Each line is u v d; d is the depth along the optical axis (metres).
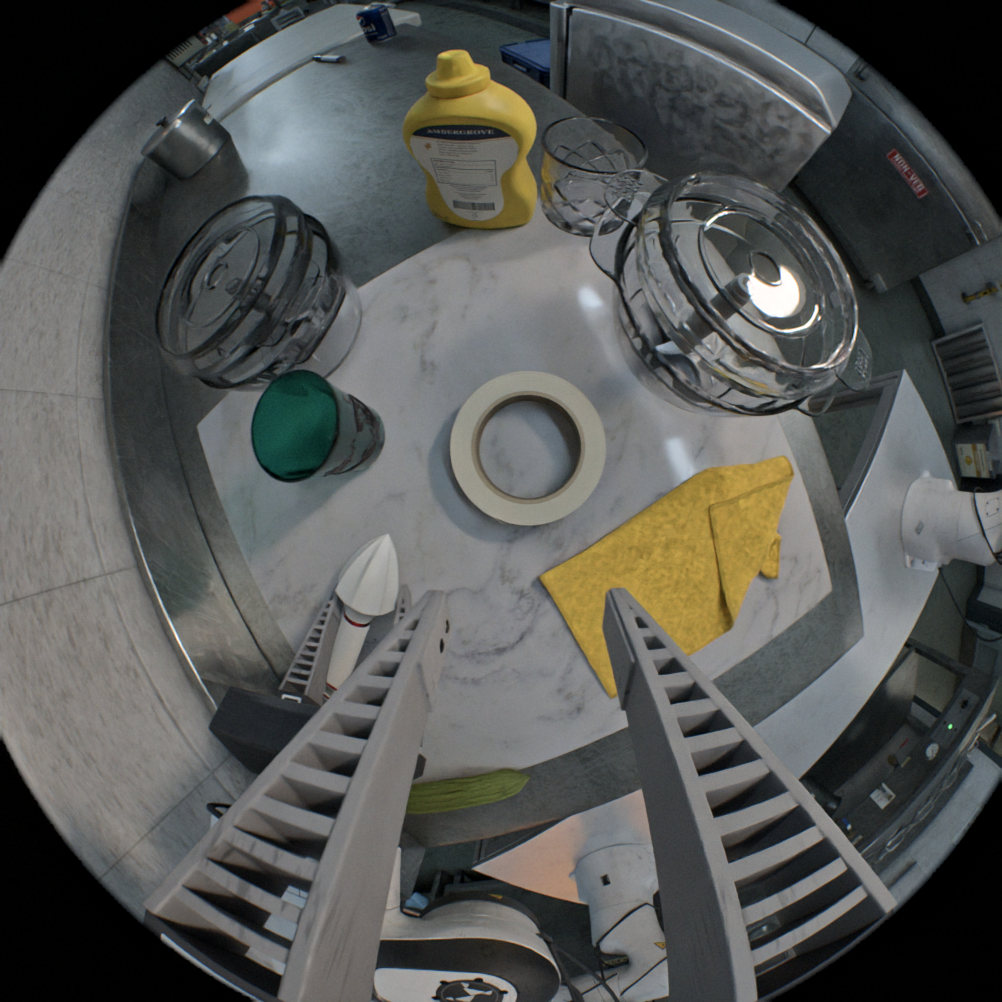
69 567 0.149
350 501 0.317
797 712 0.445
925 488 0.372
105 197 0.150
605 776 0.323
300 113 0.291
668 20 0.173
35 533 0.112
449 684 0.323
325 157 0.296
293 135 0.295
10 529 0.077
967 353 0.723
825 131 0.226
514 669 0.318
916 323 0.996
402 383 0.308
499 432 0.307
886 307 1.016
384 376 0.309
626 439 0.302
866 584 0.426
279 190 0.302
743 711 0.311
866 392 0.511
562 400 0.278
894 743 0.897
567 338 0.299
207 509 0.329
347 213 0.301
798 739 0.448
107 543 0.207
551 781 0.326
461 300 0.301
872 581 0.425
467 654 0.320
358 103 0.287
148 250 0.292
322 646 0.253
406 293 0.303
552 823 0.487
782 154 0.371
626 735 0.319
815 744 0.447
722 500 0.287
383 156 0.294
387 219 0.300
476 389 0.305
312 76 0.281
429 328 0.304
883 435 0.410
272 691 0.316
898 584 0.421
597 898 0.372
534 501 0.283
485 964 0.073
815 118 0.219
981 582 0.966
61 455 0.161
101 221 0.168
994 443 0.695
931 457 0.400
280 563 0.325
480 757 0.327
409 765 0.058
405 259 0.302
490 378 0.304
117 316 0.237
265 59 0.269
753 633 0.305
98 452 0.218
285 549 0.324
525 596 0.314
